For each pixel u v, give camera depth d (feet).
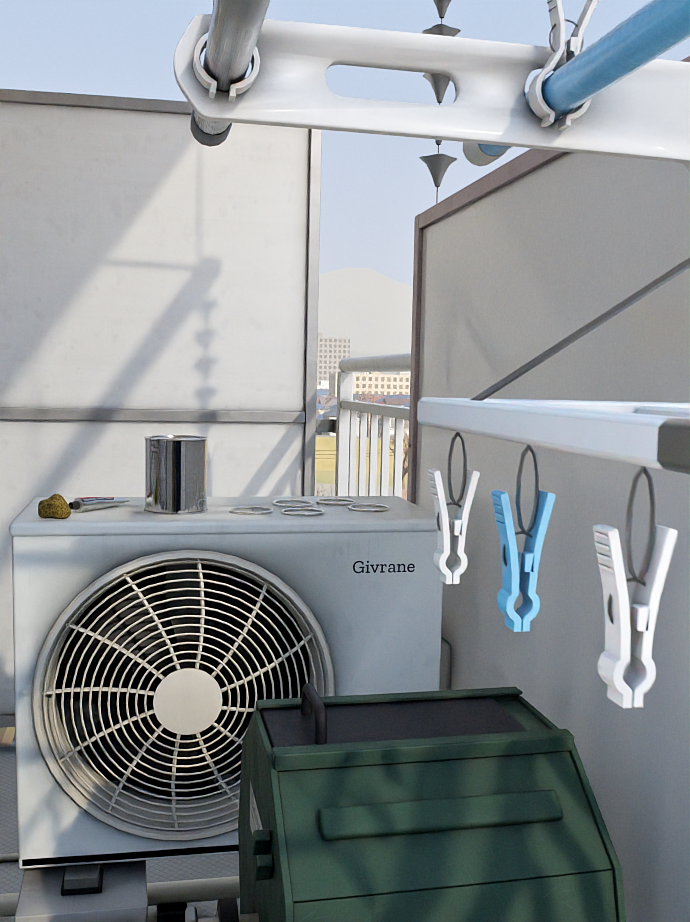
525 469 4.250
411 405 5.985
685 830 2.944
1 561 8.434
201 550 4.511
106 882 4.561
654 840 3.126
